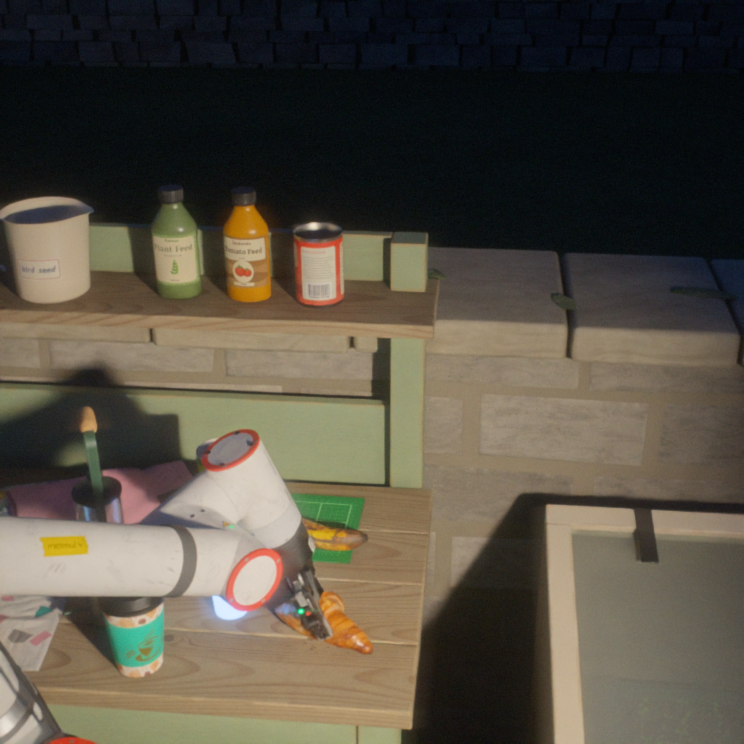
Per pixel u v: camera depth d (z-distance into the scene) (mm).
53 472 1900
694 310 1822
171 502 1328
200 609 1574
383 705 1406
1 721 1236
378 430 1850
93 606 1552
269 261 1652
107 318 1625
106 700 1432
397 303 1657
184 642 1512
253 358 1868
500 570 2025
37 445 1927
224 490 1340
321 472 1898
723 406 1831
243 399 1848
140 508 1765
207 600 1592
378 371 1857
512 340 1783
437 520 1988
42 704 1215
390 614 1565
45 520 1078
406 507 1805
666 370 1808
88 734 1513
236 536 1262
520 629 2083
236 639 1517
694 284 1922
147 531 1163
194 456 1907
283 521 1397
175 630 1538
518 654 2112
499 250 2067
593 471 1912
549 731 1548
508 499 1952
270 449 1887
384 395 1879
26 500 1753
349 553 1688
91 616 1537
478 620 2082
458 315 1801
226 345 1820
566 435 1880
